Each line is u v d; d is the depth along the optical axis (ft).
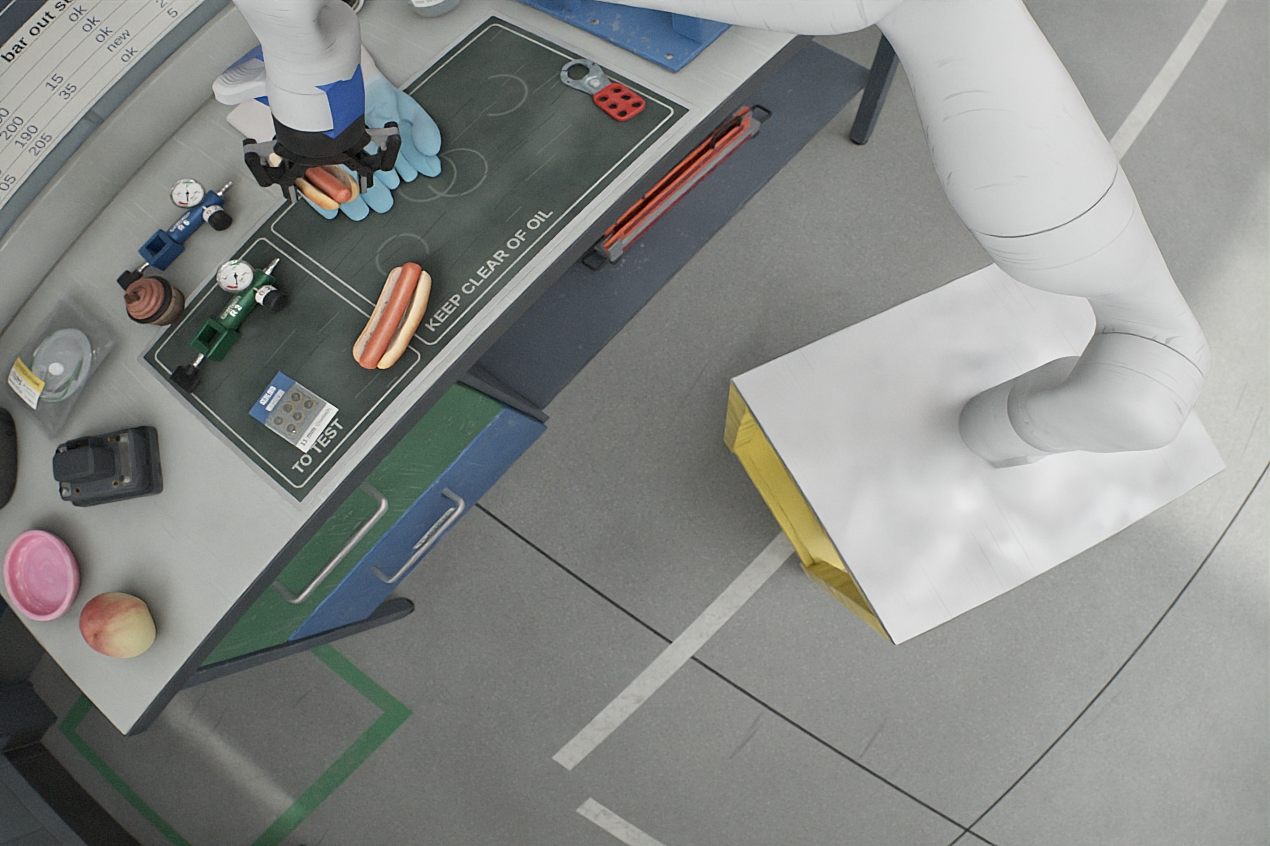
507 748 4.970
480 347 2.480
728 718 4.866
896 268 5.324
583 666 5.033
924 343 2.588
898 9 1.008
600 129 2.524
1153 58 5.434
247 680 5.245
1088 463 2.447
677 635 5.011
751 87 2.575
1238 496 4.732
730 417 3.561
